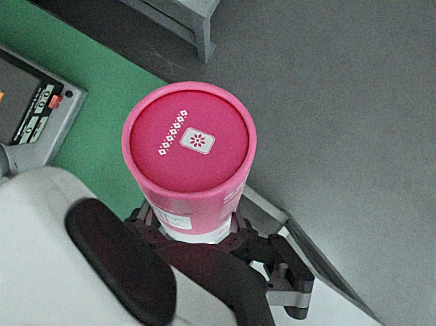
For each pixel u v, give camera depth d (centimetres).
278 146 133.2
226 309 8.0
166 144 19.6
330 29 126.7
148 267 7.3
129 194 53.2
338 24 126.5
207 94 21.2
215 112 20.7
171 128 20.1
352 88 130.4
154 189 17.8
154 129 20.0
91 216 6.7
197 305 7.4
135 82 50.5
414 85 130.8
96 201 7.2
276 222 138.2
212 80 128.5
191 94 21.2
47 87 42.7
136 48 125.9
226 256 13.4
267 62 128.0
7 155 48.8
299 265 18.2
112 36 125.0
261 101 130.2
